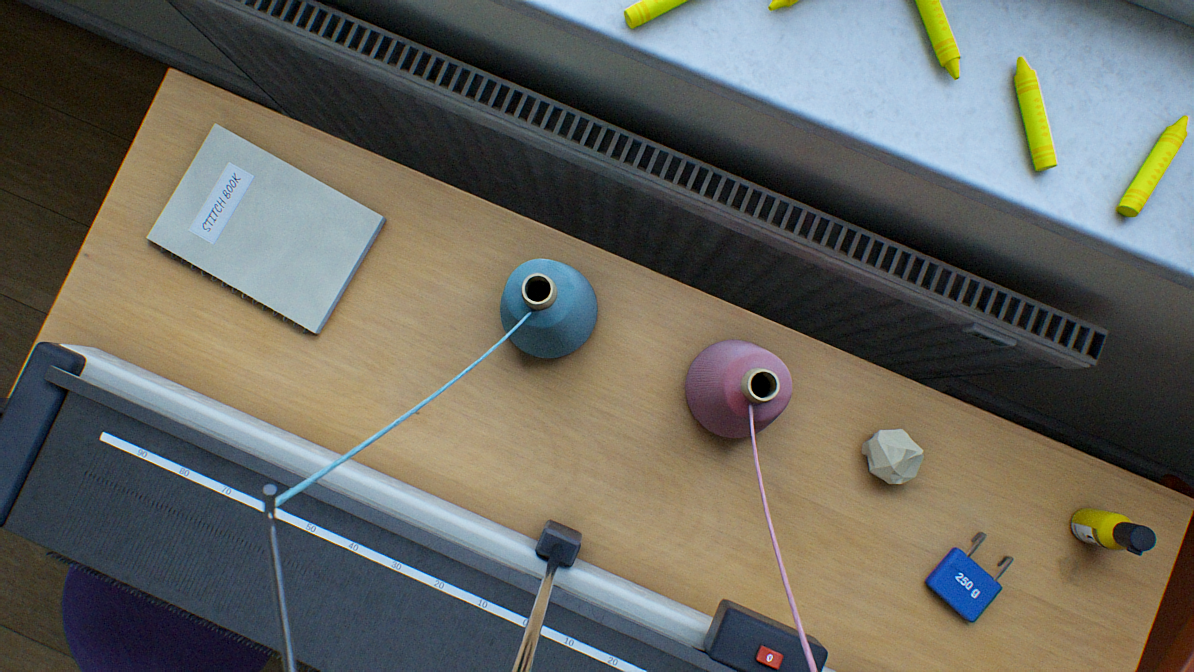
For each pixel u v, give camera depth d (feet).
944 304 2.703
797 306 3.702
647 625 2.476
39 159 5.291
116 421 2.560
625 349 2.808
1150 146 2.097
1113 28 2.125
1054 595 2.733
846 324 3.630
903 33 2.124
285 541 2.527
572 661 2.494
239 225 2.808
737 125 2.592
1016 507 2.759
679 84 2.475
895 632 2.723
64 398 2.571
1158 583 2.736
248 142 2.825
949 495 2.763
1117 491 2.763
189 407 2.591
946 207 2.535
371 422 2.787
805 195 2.947
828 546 2.748
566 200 3.494
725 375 2.338
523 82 3.029
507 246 2.841
